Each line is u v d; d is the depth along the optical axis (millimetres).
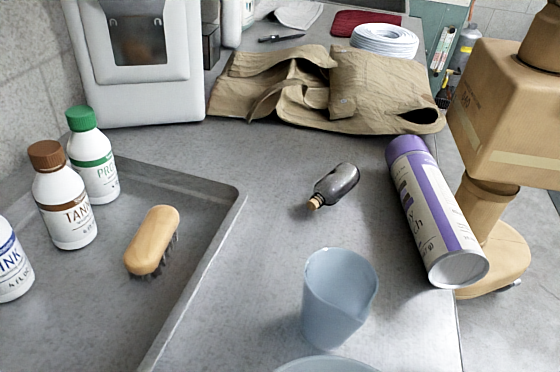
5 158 527
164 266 434
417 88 820
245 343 380
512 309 1528
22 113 538
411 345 394
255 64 883
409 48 957
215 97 750
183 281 425
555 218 1985
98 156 458
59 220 409
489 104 1028
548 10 967
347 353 382
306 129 702
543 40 965
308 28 1142
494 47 1113
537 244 1826
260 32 1077
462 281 449
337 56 842
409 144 574
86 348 359
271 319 403
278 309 412
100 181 478
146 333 375
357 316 415
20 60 515
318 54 835
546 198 2110
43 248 441
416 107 669
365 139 694
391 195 578
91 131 449
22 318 375
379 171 623
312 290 435
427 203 480
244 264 454
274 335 389
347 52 840
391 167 577
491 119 1004
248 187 563
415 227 479
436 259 427
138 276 422
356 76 760
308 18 1201
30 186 472
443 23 2359
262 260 461
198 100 651
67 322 376
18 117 533
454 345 399
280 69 836
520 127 971
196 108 658
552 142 985
